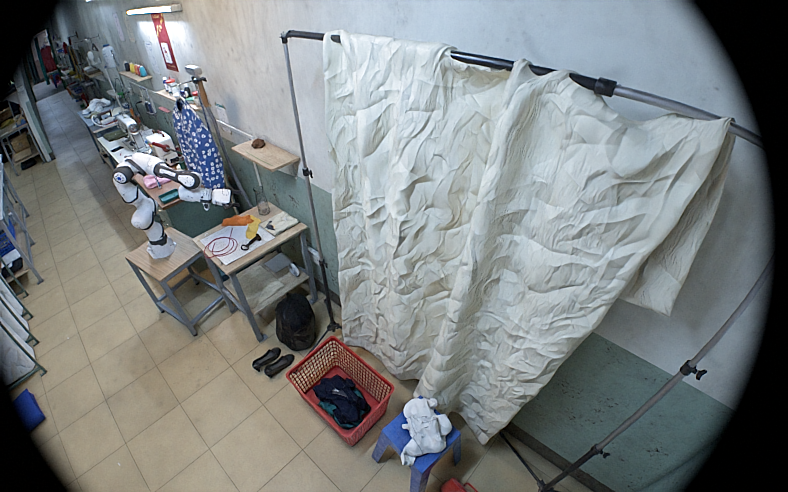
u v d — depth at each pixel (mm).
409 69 916
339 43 1082
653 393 1143
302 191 2208
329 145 1303
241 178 2822
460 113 920
